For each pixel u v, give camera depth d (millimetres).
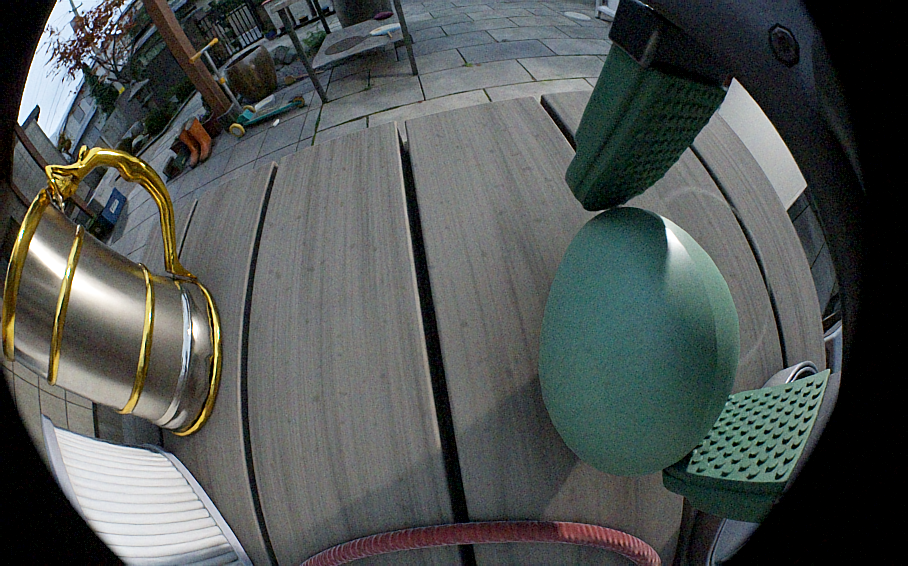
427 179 137
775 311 54
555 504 55
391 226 126
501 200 122
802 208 439
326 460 78
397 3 1034
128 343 60
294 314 113
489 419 79
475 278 106
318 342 104
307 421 87
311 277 121
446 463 76
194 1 5531
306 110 1476
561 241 106
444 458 76
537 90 1160
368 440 81
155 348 73
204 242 152
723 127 117
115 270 65
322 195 146
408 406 86
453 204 126
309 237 133
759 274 67
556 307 60
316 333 106
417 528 57
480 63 1374
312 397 92
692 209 97
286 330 109
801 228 413
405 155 181
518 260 106
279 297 119
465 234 117
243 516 60
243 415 92
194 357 91
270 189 168
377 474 73
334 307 111
